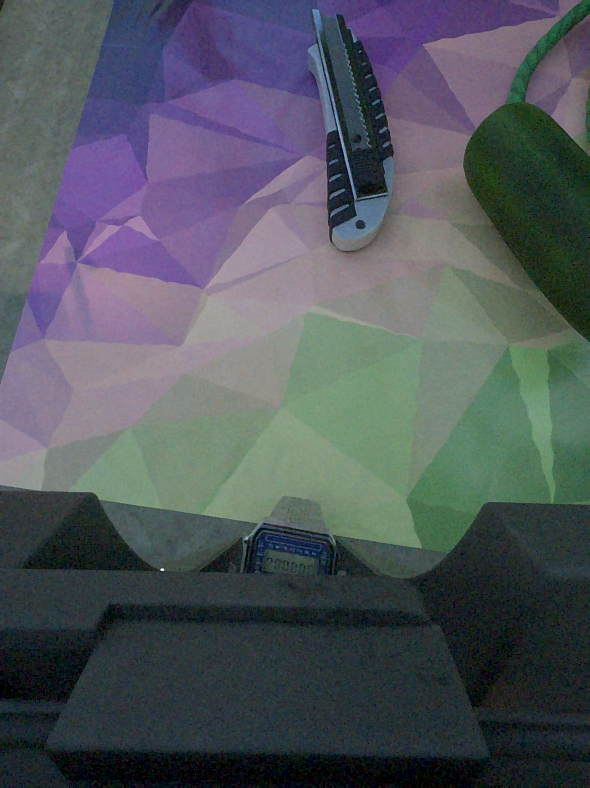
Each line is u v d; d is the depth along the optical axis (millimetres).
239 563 133
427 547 156
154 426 175
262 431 171
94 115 218
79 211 204
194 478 168
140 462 172
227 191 201
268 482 166
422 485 161
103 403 179
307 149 203
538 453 161
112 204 203
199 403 176
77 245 200
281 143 205
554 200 145
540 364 169
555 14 212
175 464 170
